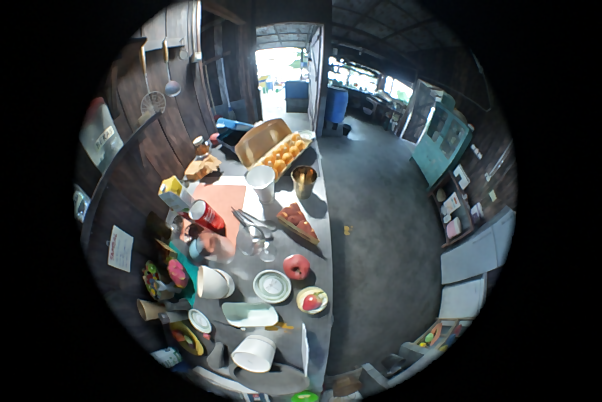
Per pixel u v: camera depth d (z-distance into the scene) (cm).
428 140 120.0
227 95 129.8
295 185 35.9
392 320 38.2
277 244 32.9
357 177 154.0
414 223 109.3
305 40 177.1
